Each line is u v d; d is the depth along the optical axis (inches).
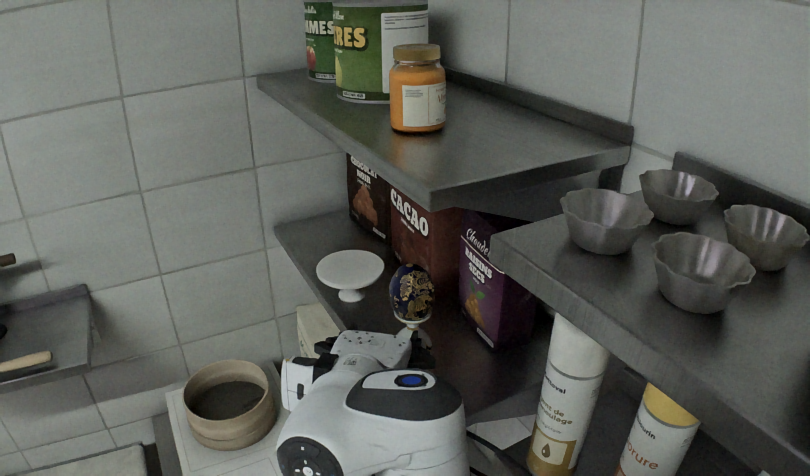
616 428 25.31
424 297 29.11
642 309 13.99
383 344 26.81
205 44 38.63
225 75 40.34
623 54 23.69
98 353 43.91
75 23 33.38
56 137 35.77
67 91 34.95
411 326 30.96
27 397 41.82
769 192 18.02
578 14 25.57
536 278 16.39
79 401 44.62
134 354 45.72
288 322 52.52
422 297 29.05
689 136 21.48
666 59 21.57
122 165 39.11
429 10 38.00
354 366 22.53
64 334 36.24
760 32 17.16
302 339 46.11
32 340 35.35
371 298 36.80
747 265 13.51
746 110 18.62
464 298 33.51
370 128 27.10
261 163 44.73
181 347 47.85
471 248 31.21
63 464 42.53
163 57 37.50
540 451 22.35
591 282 15.34
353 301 36.31
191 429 41.37
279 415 44.56
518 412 31.11
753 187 18.64
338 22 30.82
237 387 46.19
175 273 44.77
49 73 33.79
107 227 40.33
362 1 33.47
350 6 29.62
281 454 17.73
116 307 43.22
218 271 46.71
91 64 35.09
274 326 51.92
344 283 34.26
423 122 25.50
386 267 40.48
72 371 33.27
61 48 33.56
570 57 26.89
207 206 43.89
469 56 35.01
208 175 42.89
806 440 9.14
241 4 38.67
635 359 13.13
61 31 33.10
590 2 24.63
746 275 13.43
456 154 23.31
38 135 35.02
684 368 11.73
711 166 20.34
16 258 37.35
